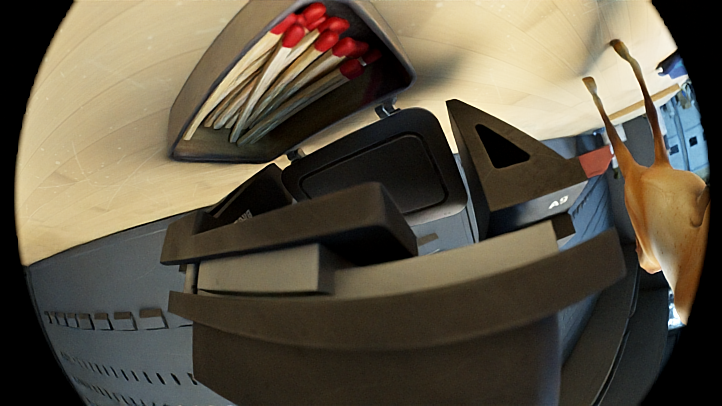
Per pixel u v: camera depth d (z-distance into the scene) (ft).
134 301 0.435
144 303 0.453
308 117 0.263
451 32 0.192
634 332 0.981
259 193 0.284
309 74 0.171
